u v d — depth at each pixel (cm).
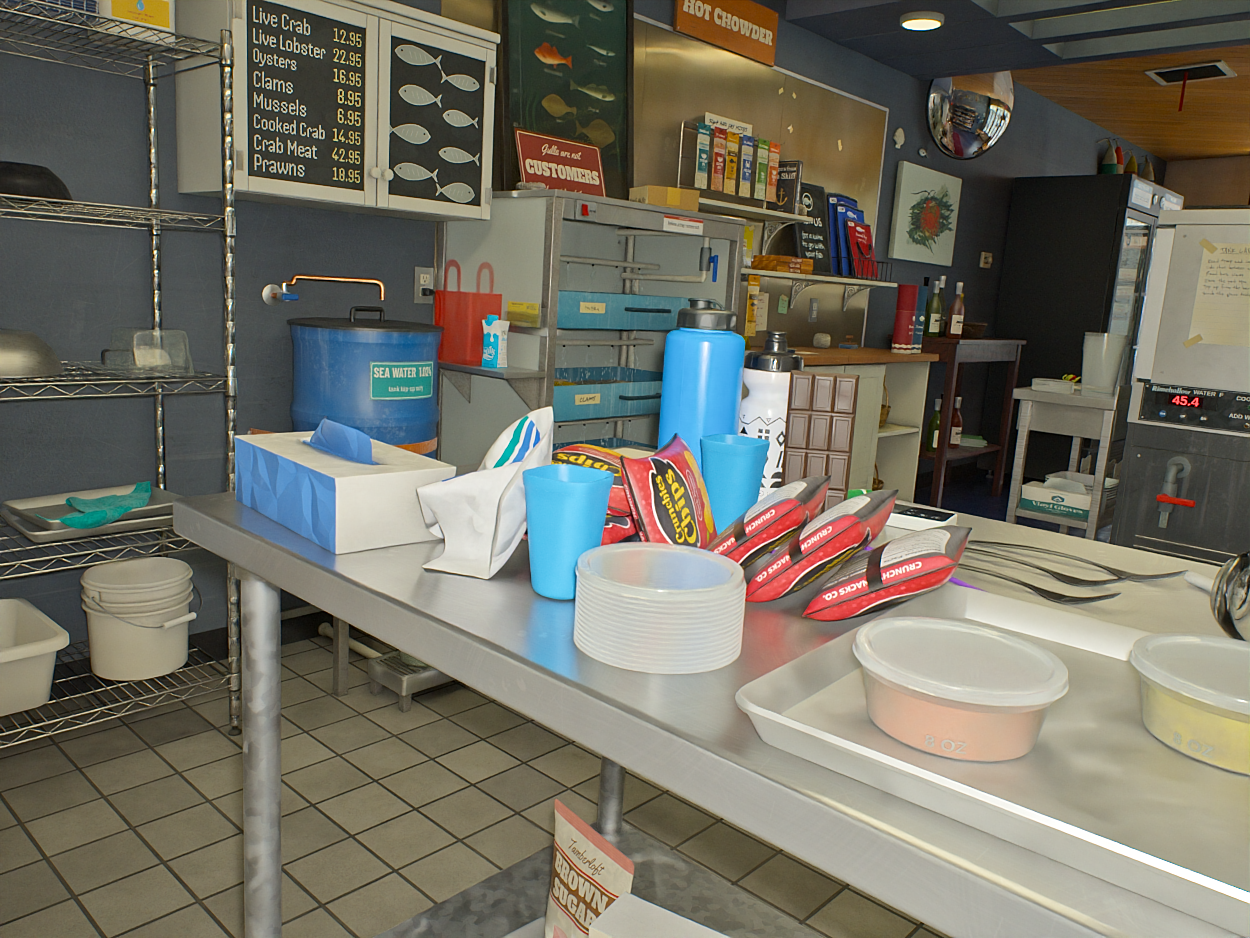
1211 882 38.5
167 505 221.2
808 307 469.1
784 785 49.5
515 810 205.6
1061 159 678.7
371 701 253.7
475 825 199.0
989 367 646.8
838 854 47.5
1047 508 292.1
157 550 255.4
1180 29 417.9
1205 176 846.3
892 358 440.9
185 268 248.5
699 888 142.2
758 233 428.7
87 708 240.0
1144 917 40.0
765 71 412.7
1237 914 38.6
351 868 182.1
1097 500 278.5
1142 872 40.7
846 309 496.0
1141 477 269.6
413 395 256.4
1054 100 647.2
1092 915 39.9
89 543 242.5
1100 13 403.1
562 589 74.9
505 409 289.0
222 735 230.4
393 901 173.3
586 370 355.5
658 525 79.0
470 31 262.6
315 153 236.5
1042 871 42.9
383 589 75.7
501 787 214.6
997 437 641.5
